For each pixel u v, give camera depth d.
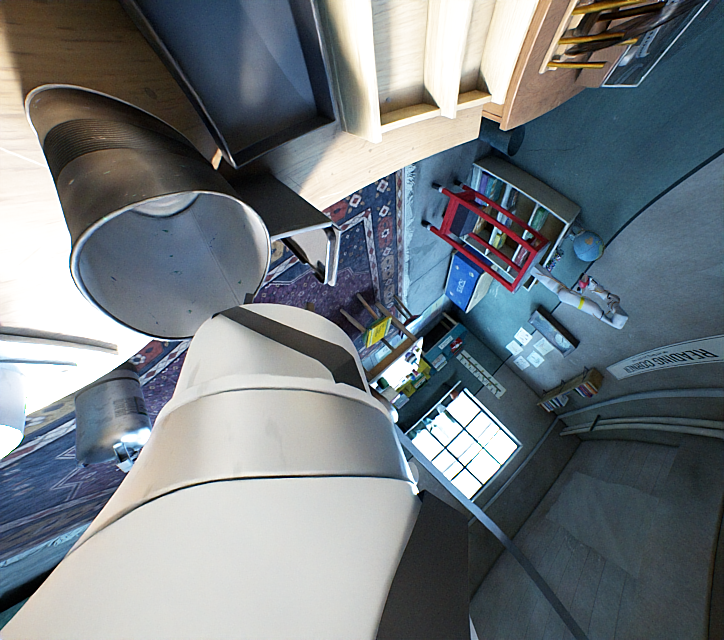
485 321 3.890
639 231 1.383
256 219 0.144
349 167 0.379
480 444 3.698
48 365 0.238
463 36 0.245
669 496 1.654
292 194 0.260
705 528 1.474
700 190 1.152
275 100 0.227
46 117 0.137
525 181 1.752
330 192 0.392
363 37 0.187
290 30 0.198
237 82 0.197
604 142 1.264
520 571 2.380
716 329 1.423
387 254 1.987
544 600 2.047
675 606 1.374
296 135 0.246
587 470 2.728
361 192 1.370
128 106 0.167
